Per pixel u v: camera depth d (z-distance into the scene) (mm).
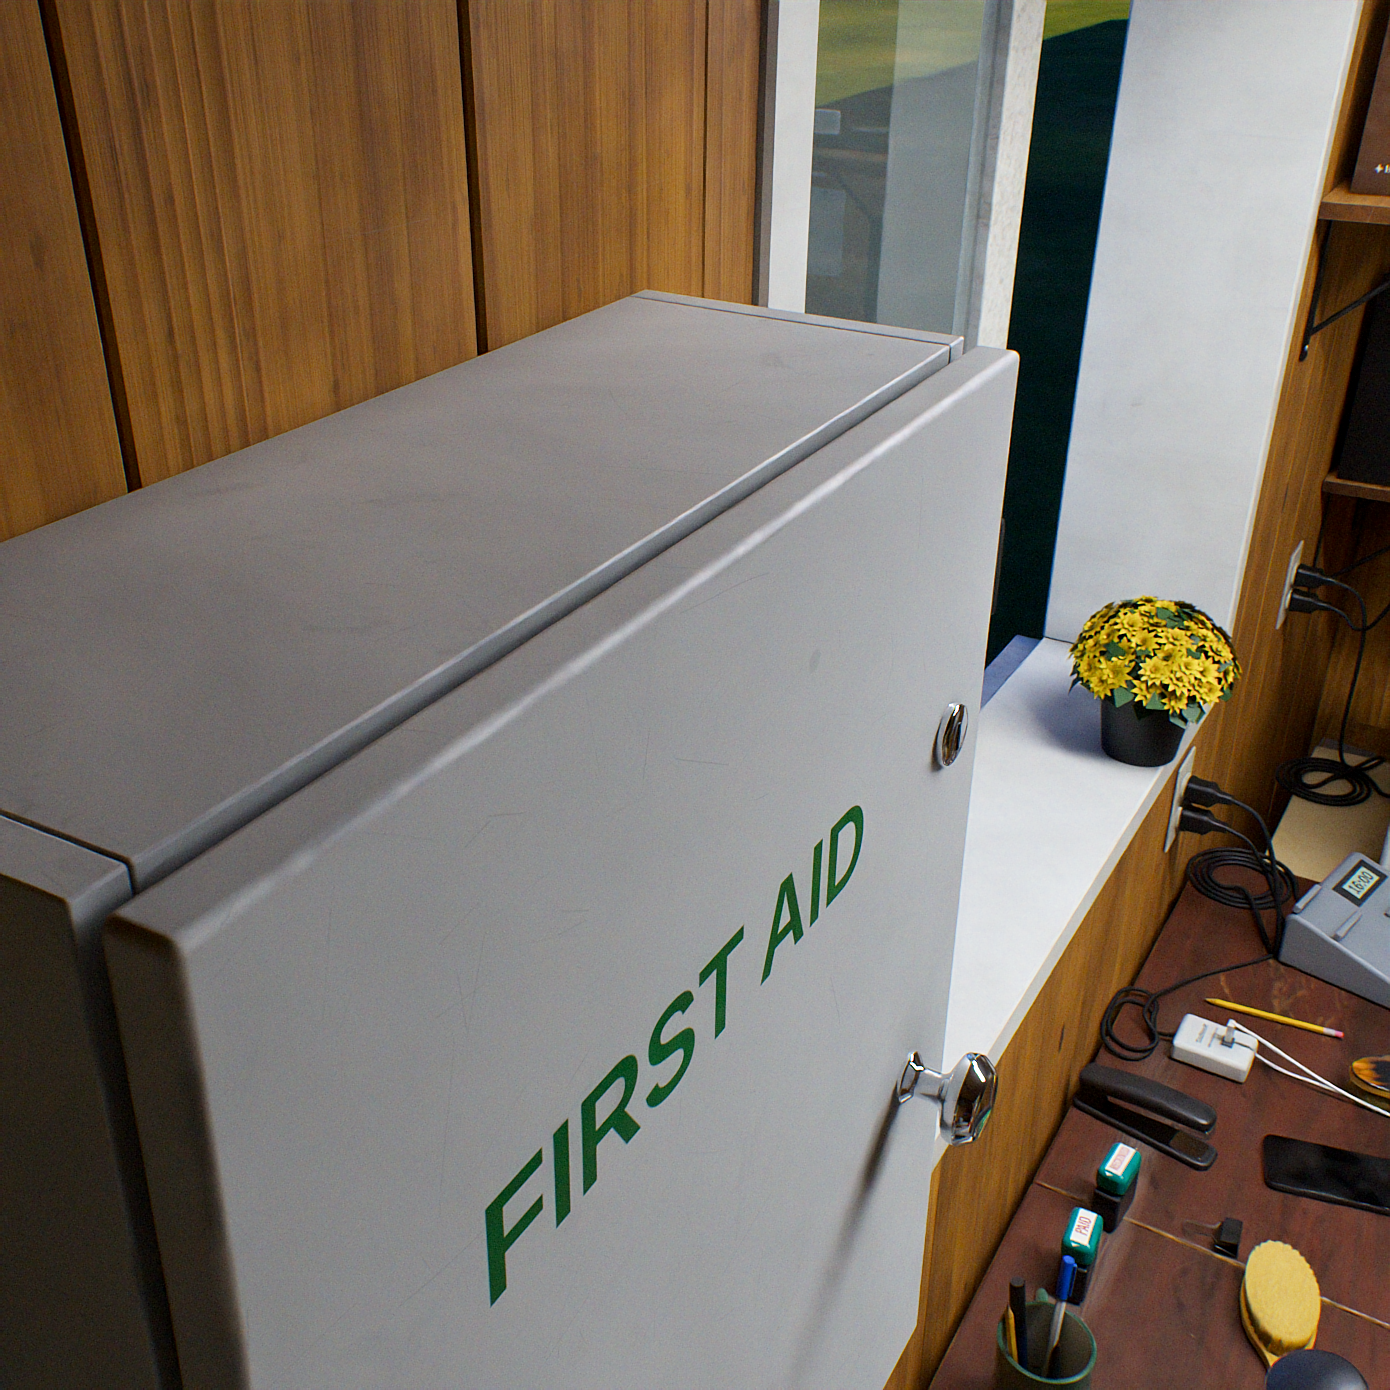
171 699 289
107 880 240
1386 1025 1828
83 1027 245
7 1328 302
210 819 256
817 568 398
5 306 344
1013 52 1446
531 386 459
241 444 413
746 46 590
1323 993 1876
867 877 493
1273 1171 1614
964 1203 1413
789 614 389
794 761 416
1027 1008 1426
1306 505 2260
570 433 422
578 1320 381
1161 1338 1445
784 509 378
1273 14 1622
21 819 254
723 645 361
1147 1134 1656
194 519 365
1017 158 1525
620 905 347
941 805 545
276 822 255
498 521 366
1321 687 3109
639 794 342
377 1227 292
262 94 392
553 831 313
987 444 492
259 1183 258
